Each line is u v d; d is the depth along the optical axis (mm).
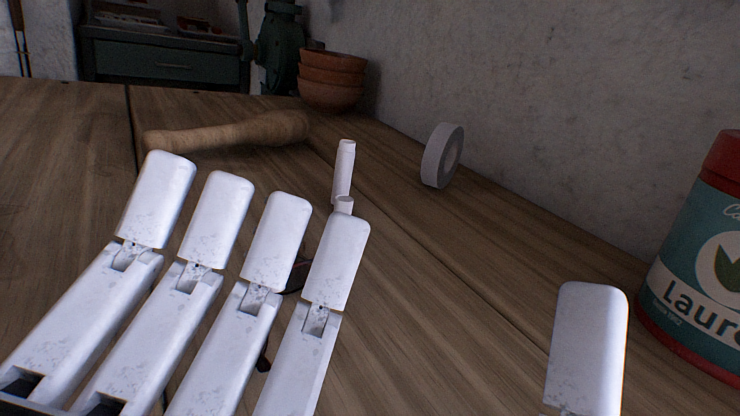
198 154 449
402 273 296
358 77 713
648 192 385
